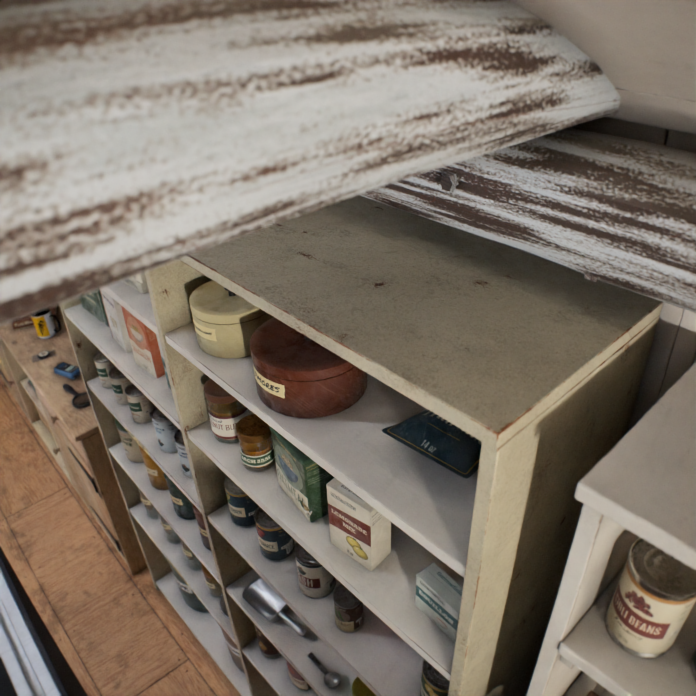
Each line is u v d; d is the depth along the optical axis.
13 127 0.245
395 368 0.632
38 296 0.300
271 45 0.325
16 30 0.253
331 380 0.880
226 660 2.117
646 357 0.779
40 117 0.252
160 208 0.308
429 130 0.425
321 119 0.351
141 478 1.887
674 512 0.488
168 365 1.167
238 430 1.117
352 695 1.219
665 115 0.614
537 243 0.717
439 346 0.665
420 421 0.817
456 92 0.420
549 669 0.666
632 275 0.642
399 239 0.919
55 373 2.393
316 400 0.890
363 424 0.894
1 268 0.265
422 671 0.964
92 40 0.271
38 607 2.359
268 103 0.326
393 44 0.377
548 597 0.920
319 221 0.991
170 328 1.133
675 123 0.628
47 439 3.134
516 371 0.621
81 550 2.612
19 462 3.097
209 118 0.304
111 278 0.330
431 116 0.418
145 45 0.285
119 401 1.749
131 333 1.412
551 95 0.514
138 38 0.284
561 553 0.864
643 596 0.568
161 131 0.289
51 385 2.323
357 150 0.387
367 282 0.800
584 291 0.766
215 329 1.020
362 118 0.374
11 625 0.673
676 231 0.575
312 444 0.860
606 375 0.690
